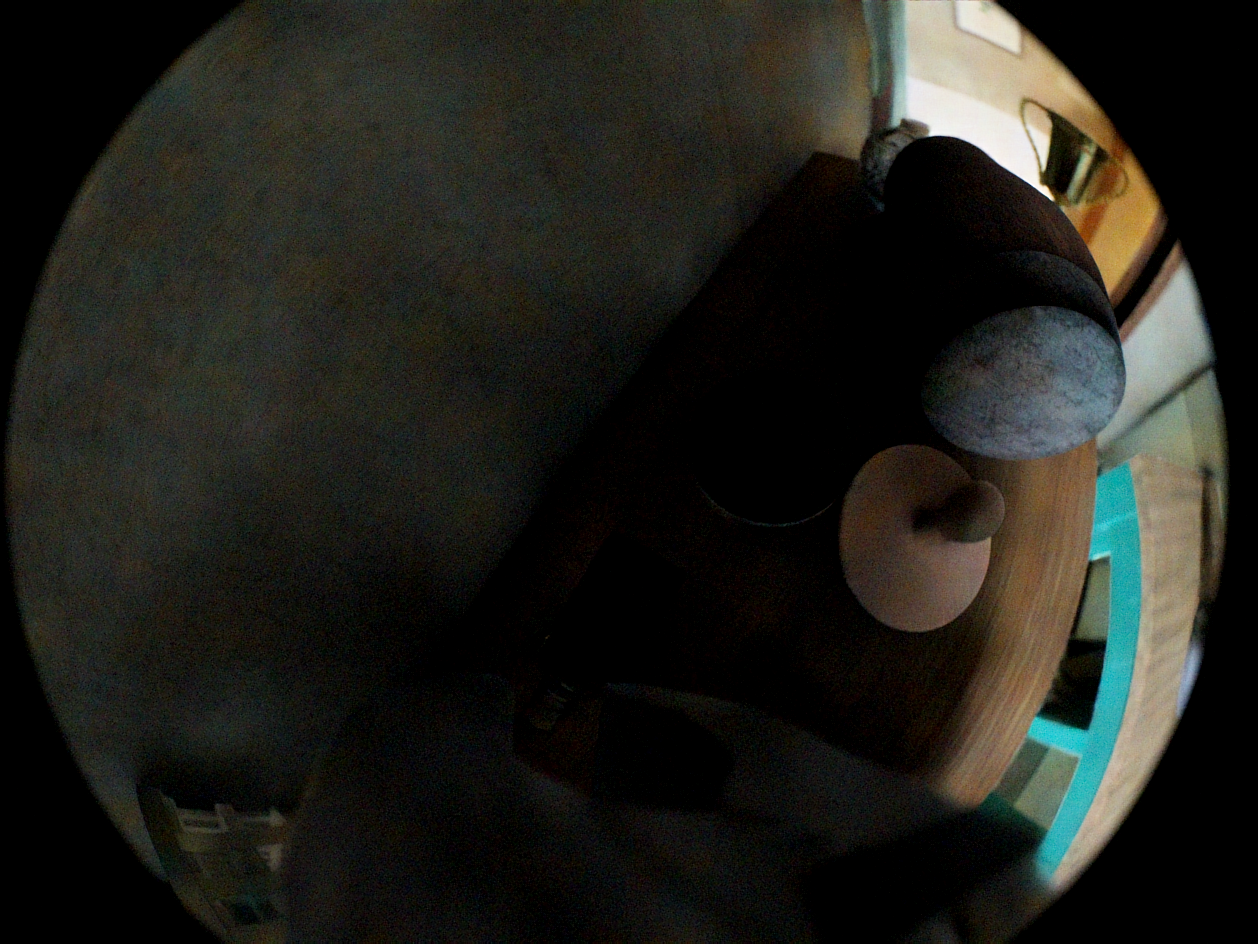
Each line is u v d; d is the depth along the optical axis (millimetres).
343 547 111
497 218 96
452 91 52
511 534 201
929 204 75
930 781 83
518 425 163
